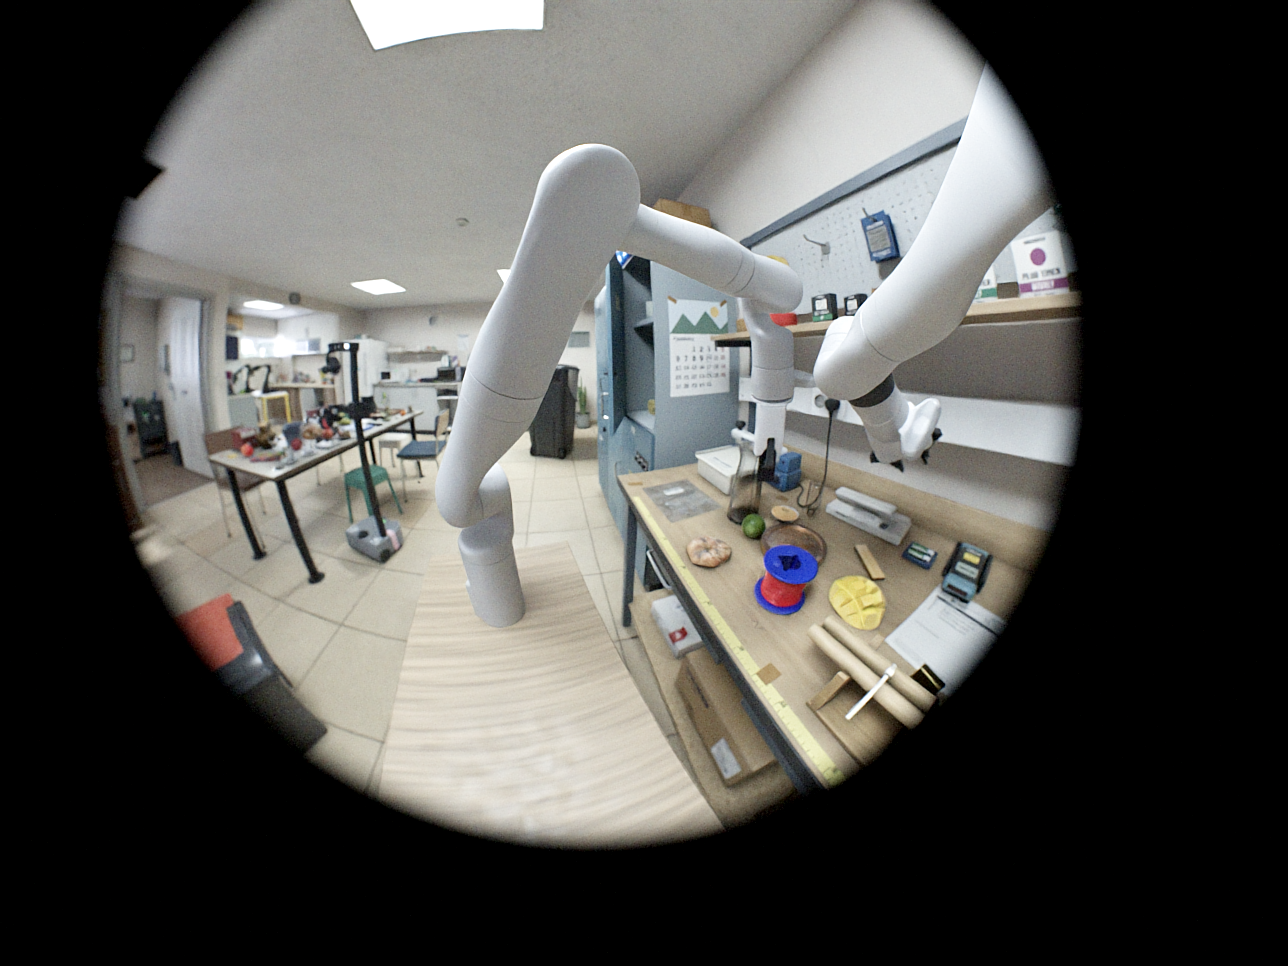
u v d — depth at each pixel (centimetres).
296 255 144.7
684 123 84.9
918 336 10.3
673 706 34.7
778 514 48.0
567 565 48.3
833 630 13.4
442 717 11.9
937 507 22.5
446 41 40.3
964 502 17.6
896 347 12.7
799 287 28.8
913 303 9.6
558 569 46.9
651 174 125.5
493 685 18.8
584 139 98.7
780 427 33.8
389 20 25.7
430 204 136.4
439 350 430.2
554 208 17.3
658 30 42.9
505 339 21.2
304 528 103.0
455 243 200.7
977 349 19.4
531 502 201.0
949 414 21.8
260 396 182.5
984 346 17.8
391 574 95.6
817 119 45.6
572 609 35.6
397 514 155.7
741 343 89.1
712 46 45.4
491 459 25.8
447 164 103.5
